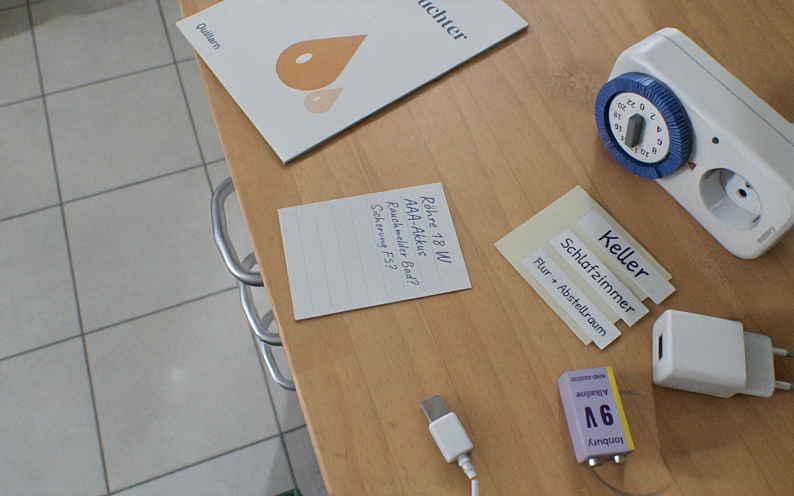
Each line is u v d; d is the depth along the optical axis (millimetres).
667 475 361
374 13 507
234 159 450
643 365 388
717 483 359
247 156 451
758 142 373
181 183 1457
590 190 442
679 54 402
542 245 422
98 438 1209
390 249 419
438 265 415
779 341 396
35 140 1504
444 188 441
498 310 403
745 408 378
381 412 374
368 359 388
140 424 1221
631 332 398
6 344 1287
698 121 388
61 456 1194
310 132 456
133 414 1229
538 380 383
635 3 521
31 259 1369
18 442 1204
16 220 1410
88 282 1348
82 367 1268
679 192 430
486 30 501
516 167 450
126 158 1485
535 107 473
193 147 1501
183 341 1294
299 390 379
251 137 458
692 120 391
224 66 481
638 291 408
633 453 366
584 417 356
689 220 433
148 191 1447
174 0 1706
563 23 511
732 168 384
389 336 394
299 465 1193
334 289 406
